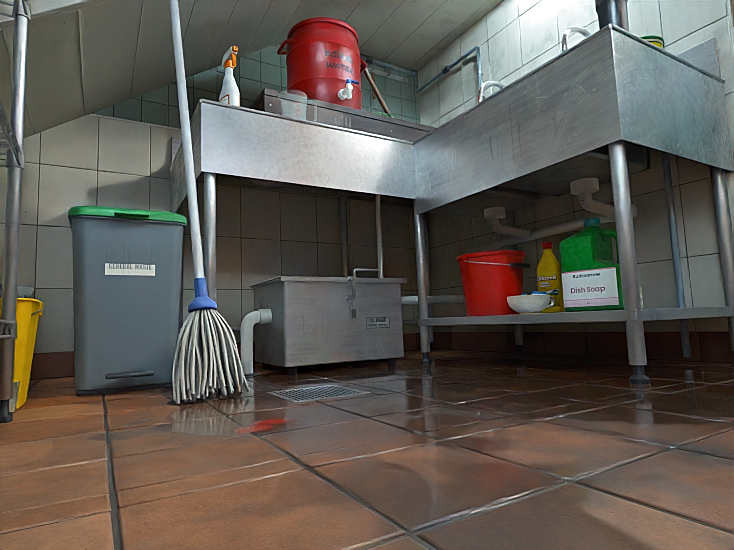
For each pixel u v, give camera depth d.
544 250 1.691
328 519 0.400
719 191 1.424
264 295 1.759
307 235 2.398
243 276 2.204
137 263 1.343
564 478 0.484
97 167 1.943
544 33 2.075
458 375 1.402
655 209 1.645
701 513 0.387
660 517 0.382
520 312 1.542
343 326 1.679
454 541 0.354
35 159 1.833
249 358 1.617
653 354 1.641
